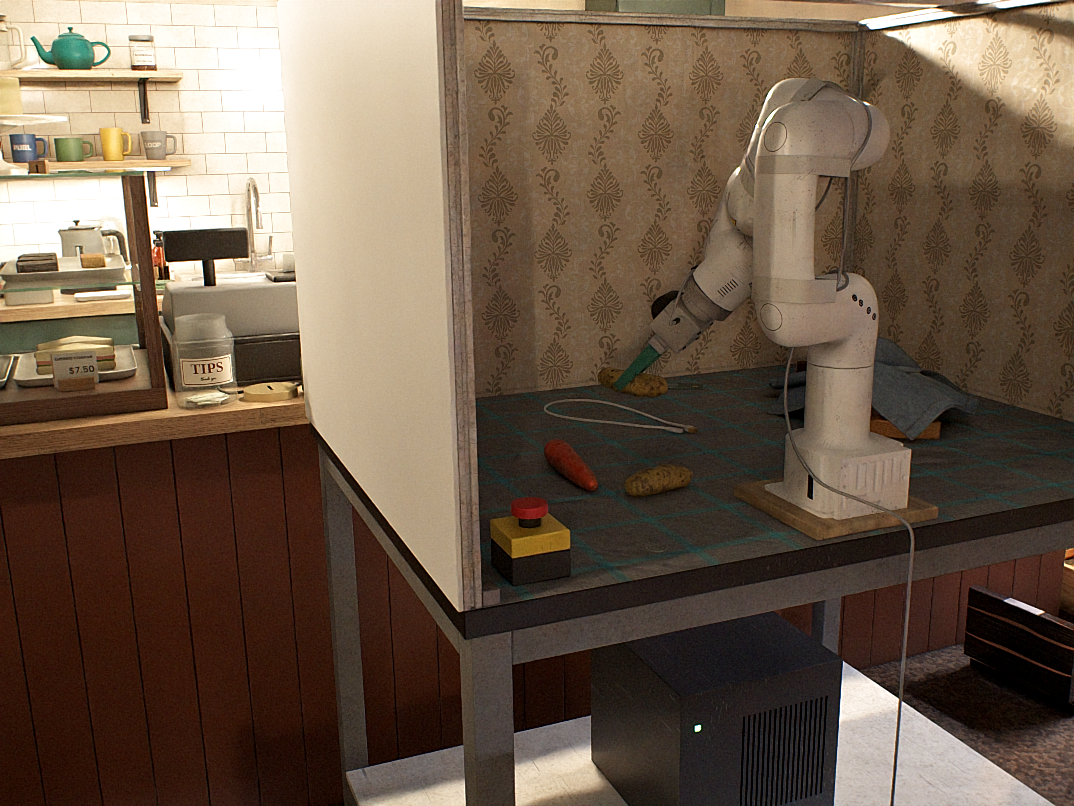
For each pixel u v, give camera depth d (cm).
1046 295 173.6
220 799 213.9
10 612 189.8
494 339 194.0
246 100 391.5
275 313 207.5
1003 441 161.0
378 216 118.3
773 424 173.1
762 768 170.4
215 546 202.2
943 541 127.9
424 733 229.6
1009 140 177.3
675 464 152.3
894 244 206.5
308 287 166.9
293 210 172.7
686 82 197.2
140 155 381.2
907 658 283.8
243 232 203.3
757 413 180.3
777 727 169.7
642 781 177.5
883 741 202.6
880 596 275.1
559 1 430.9
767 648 175.9
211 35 381.8
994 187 181.4
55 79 356.4
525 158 188.5
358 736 195.3
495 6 420.9
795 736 171.6
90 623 195.9
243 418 187.6
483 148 185.2
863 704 216.2
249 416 187.9
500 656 108.9
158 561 198.4
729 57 199.4
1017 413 177.4
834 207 216.0
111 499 192.5
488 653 108.3
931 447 158.5
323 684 217.5
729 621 186.1
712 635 180.9
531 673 237.2
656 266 203.4
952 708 258.2
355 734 195.0
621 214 198.1
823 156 114.4
